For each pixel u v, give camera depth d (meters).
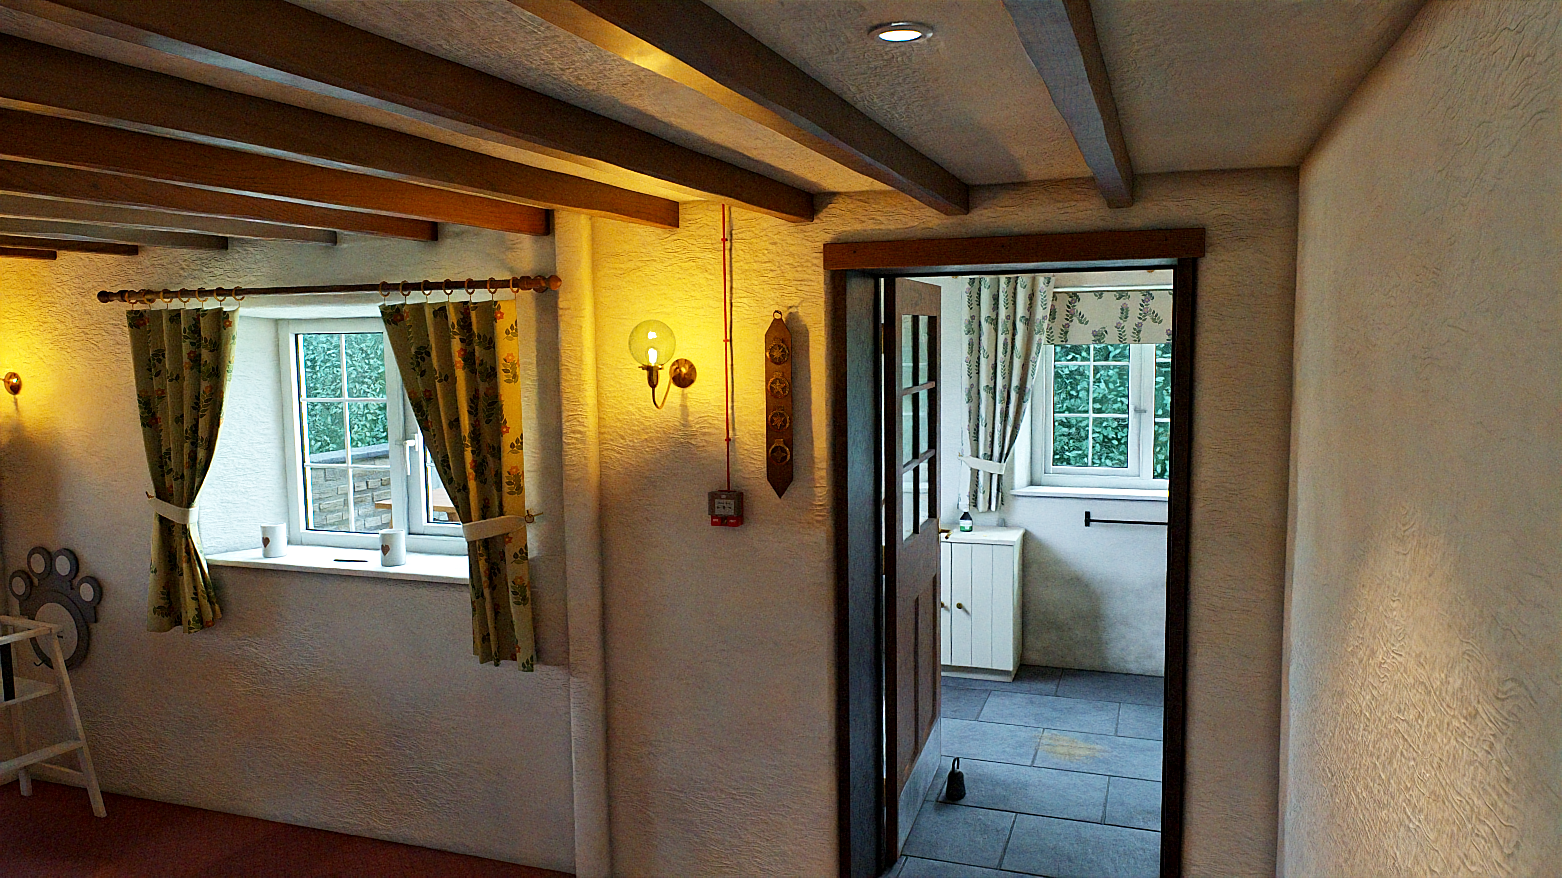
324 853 3.853
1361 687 1.674
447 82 1.566
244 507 4.208
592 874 3.597
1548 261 0.885
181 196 2.684
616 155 2.043
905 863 3.727
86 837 4.005
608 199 2.899
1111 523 5.691
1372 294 1.669
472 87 1.622
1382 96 1.618
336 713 3.964
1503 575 0.986
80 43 1.455
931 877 3.625
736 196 2.612
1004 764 4.558
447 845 3.854
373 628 3.869
